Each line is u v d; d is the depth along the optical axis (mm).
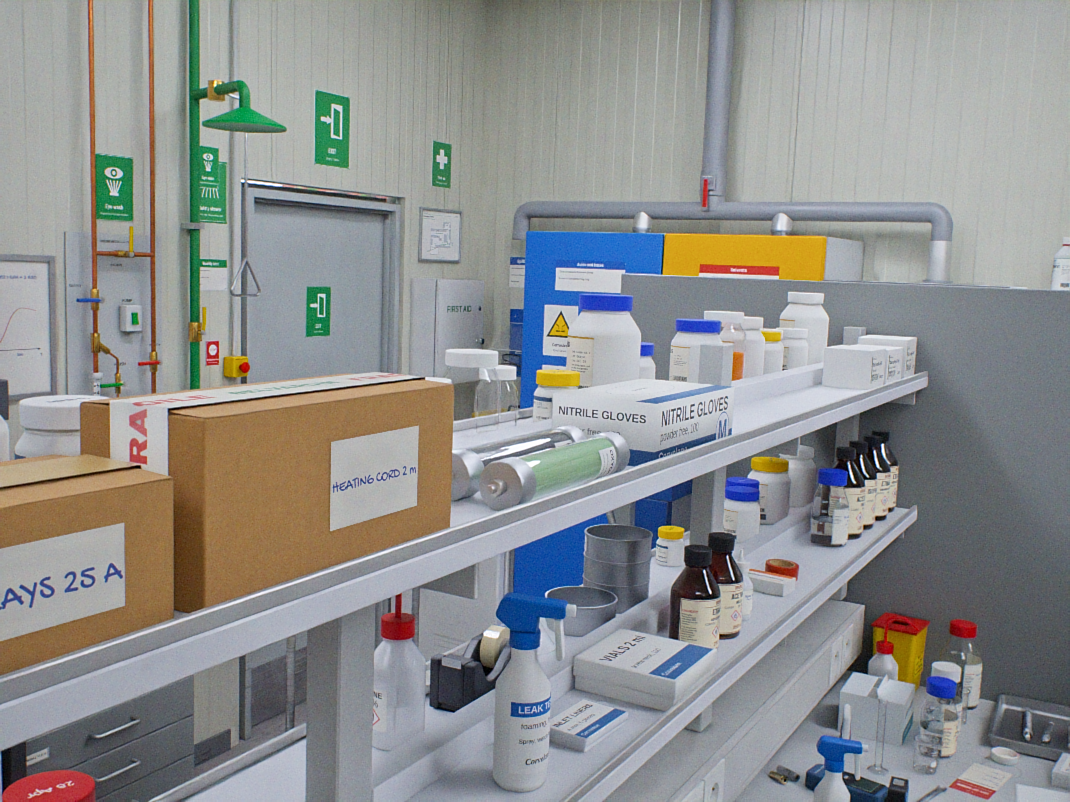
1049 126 3968
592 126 4869
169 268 3624
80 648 566
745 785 1827
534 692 1063
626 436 1184
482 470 985
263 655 4275
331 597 706
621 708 1289
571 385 1398
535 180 5036
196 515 633
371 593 742
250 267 3626
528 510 921
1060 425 2309
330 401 721
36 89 3150
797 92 4406
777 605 1714
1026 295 2320
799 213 4289
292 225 4190
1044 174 3990
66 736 2726
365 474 759
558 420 1224
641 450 1176
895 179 4248
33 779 860
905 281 4263
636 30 4725
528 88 5011
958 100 4111
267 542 679
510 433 1185
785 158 4453
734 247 3972
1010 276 4076
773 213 4341
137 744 2924
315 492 714
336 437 728
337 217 4409
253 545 668
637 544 1633
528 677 1067
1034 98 3984
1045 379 2316
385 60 4487
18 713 515
